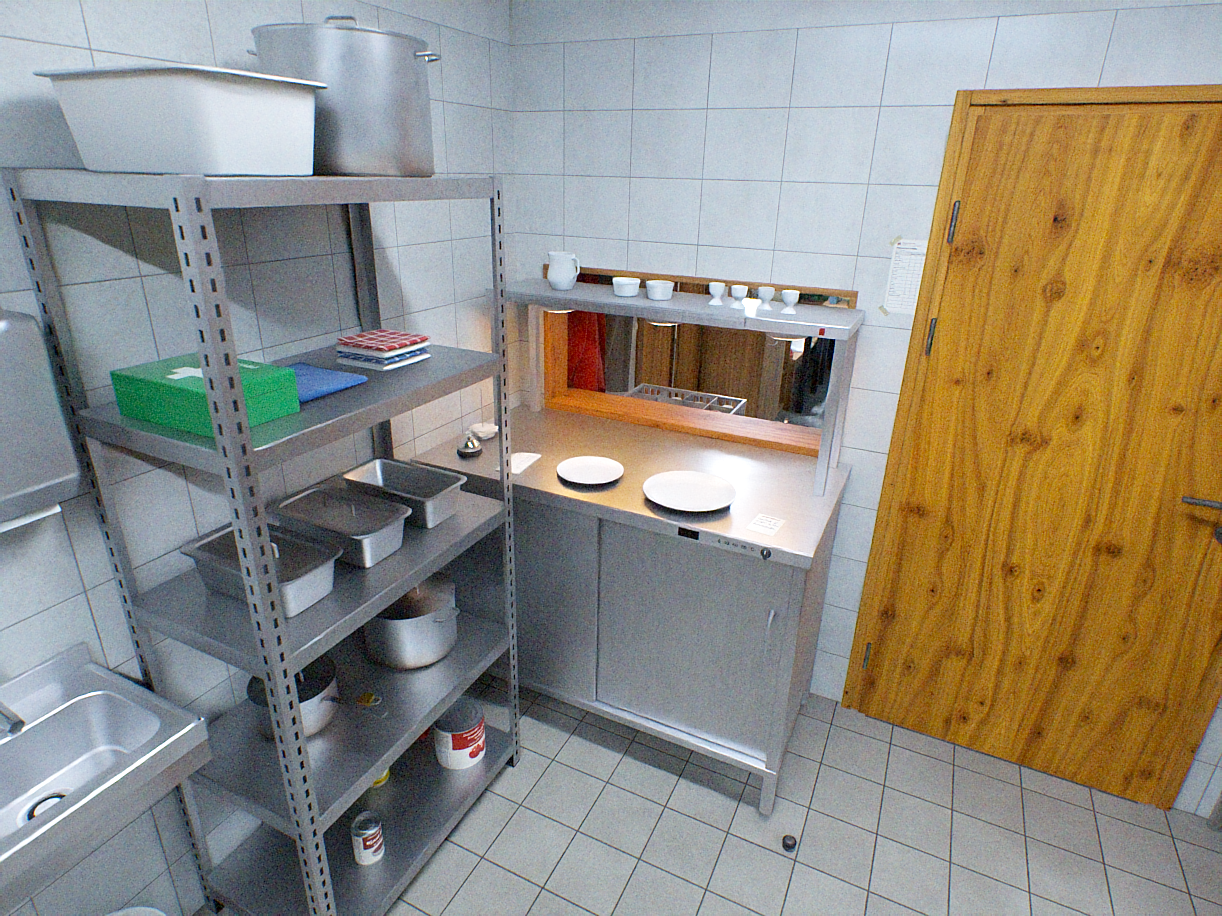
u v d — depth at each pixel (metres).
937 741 2.437
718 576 1.936
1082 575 2.065
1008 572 2.156
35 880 1.089
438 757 2.162
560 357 2.743
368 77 1.347
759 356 4.596
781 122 2.052
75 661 1.417
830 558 2.347
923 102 1.882
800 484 2.119
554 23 2.258
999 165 1.828
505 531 1.960
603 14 2.181
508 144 2.421
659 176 2.262
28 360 1.147
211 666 1.728
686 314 2.005
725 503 1.946
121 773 1.185
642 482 2.106
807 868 1.979
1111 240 1.777
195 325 1.069
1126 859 2.029
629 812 2.139
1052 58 1.735
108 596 1.468
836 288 2.135
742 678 2.014
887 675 2.451
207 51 1.444
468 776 2.127
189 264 1.028
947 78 1.842
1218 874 1.991
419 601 1.931
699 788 2.228
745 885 1.928
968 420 2.064
